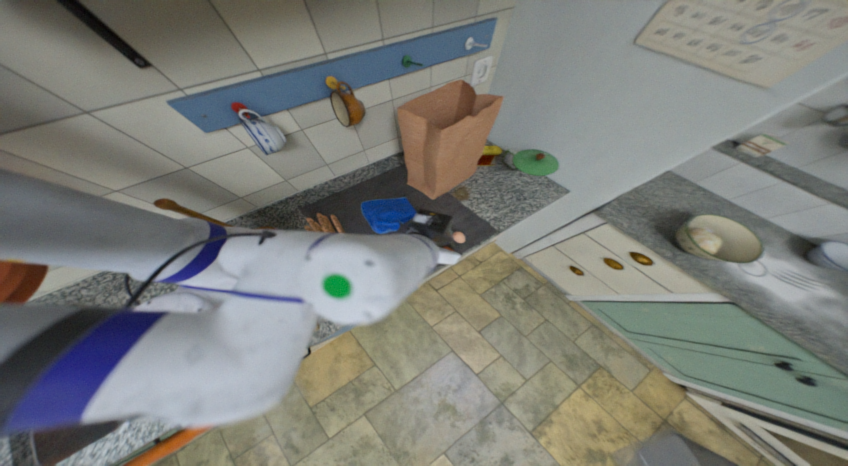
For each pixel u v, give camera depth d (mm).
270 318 198
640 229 767
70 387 127
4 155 329
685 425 1202
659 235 757
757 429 983
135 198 476
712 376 1019
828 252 720
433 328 1406
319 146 612
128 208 287
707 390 1115
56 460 504
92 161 387
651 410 1230
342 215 767
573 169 777
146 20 295
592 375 1302
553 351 1358
